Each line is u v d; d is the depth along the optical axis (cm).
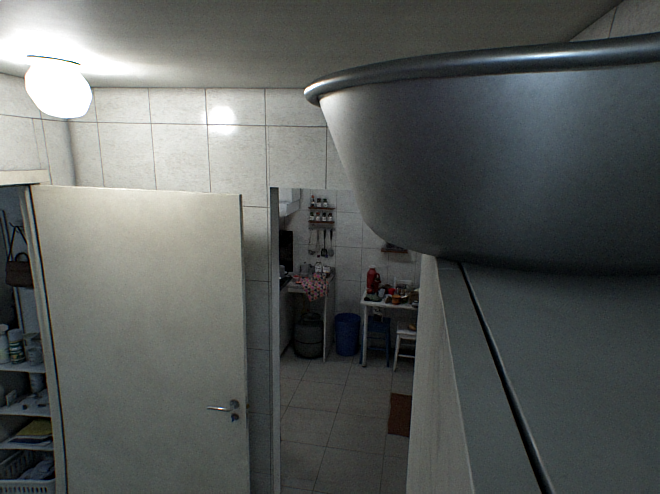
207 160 217.9
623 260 29.2
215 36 108.1
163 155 221.6
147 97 216.0
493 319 22.4
